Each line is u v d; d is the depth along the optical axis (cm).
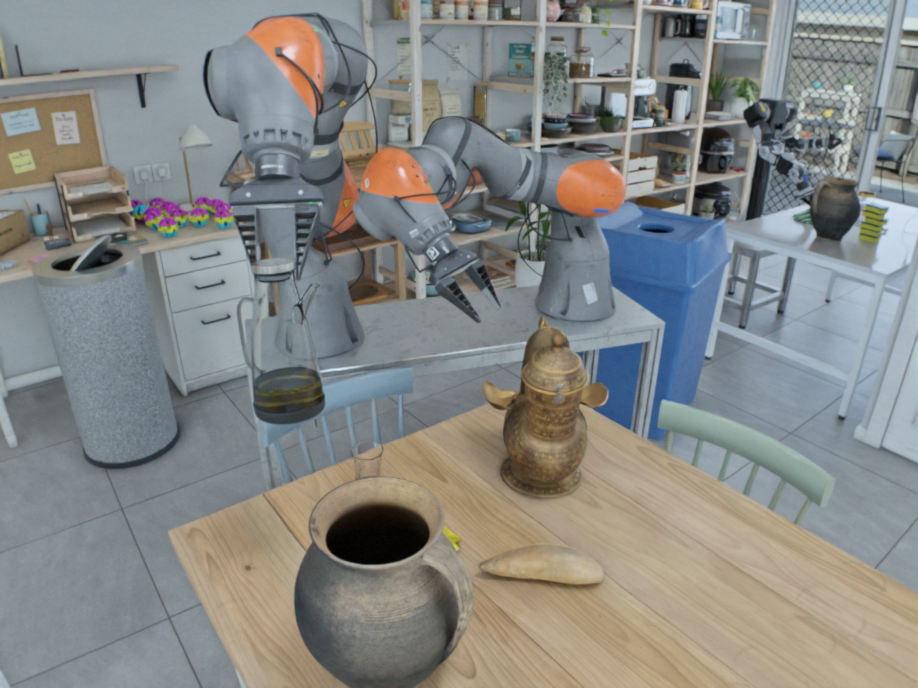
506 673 86.6
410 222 121.7
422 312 190.3
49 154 278.5
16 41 255.7
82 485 238.1
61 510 224.9
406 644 71.4
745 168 564.9
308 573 75.1
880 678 83.2
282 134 85.2
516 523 114.1
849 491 235.7
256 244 85.8
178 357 289.5
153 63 292.6
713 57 539.1
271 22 86.8
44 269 221.2
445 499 120.0
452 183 141.8
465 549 108.3
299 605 75.3
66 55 269.4
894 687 81.8
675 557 106.1
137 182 306.6
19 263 244.9
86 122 283.3
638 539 110.2
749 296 358.2
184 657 171.7
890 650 87.3
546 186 167.3
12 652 169.3
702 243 236.5
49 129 274.9
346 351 167.0
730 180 579.9
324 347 163.7
